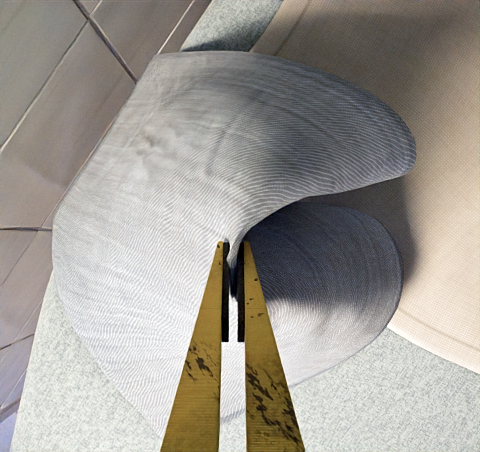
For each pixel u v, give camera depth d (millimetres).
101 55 400
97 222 291
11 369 722
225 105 232
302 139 198
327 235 264
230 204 184
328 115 209
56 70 353
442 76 327
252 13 331
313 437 326
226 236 185
